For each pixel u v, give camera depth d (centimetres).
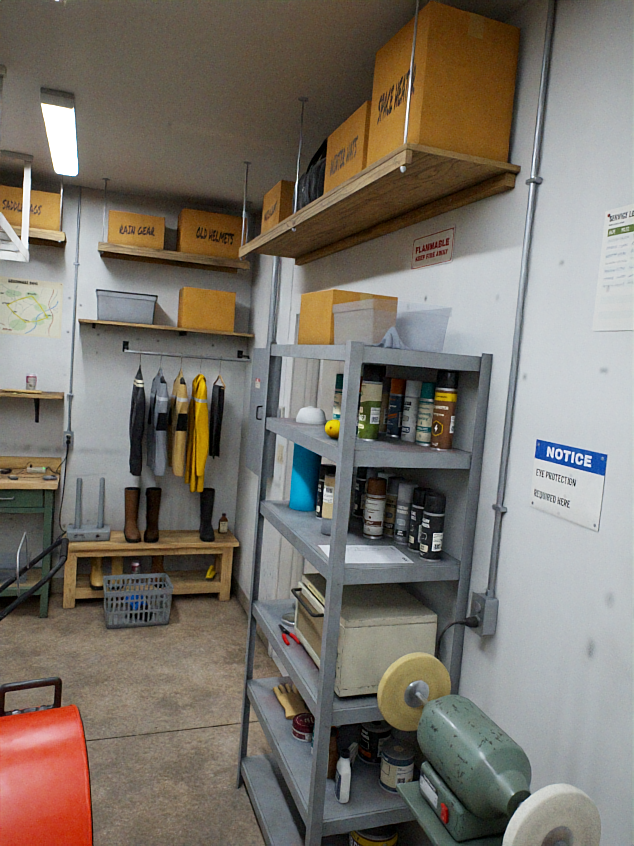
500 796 126.0
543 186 174.1
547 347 169.6
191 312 449.5
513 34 182.0
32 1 205.1
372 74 237.5
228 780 276.8
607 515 147.7
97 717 315.7
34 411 449.7
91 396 460.9
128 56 238.7
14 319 439.2
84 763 169.4
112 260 455.8
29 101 292.1
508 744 132.2
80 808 162.1
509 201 188.2
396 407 223.0
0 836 153.0
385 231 260.8
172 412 456.8
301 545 210.4
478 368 191.4
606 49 154.6
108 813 251.7
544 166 174.1
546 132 174.0
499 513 183.2
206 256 443.4
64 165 370.8
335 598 183.5
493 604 183.3
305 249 341.2
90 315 454.9
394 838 209.9
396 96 188.7
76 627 413.1
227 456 498.1
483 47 179.1
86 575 467.2
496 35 180.1
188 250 442.8
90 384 459.8
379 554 201.3
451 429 195.5
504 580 182.3
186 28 214.5
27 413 448.4
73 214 444.4
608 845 143.0
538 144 174.5
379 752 219.8
